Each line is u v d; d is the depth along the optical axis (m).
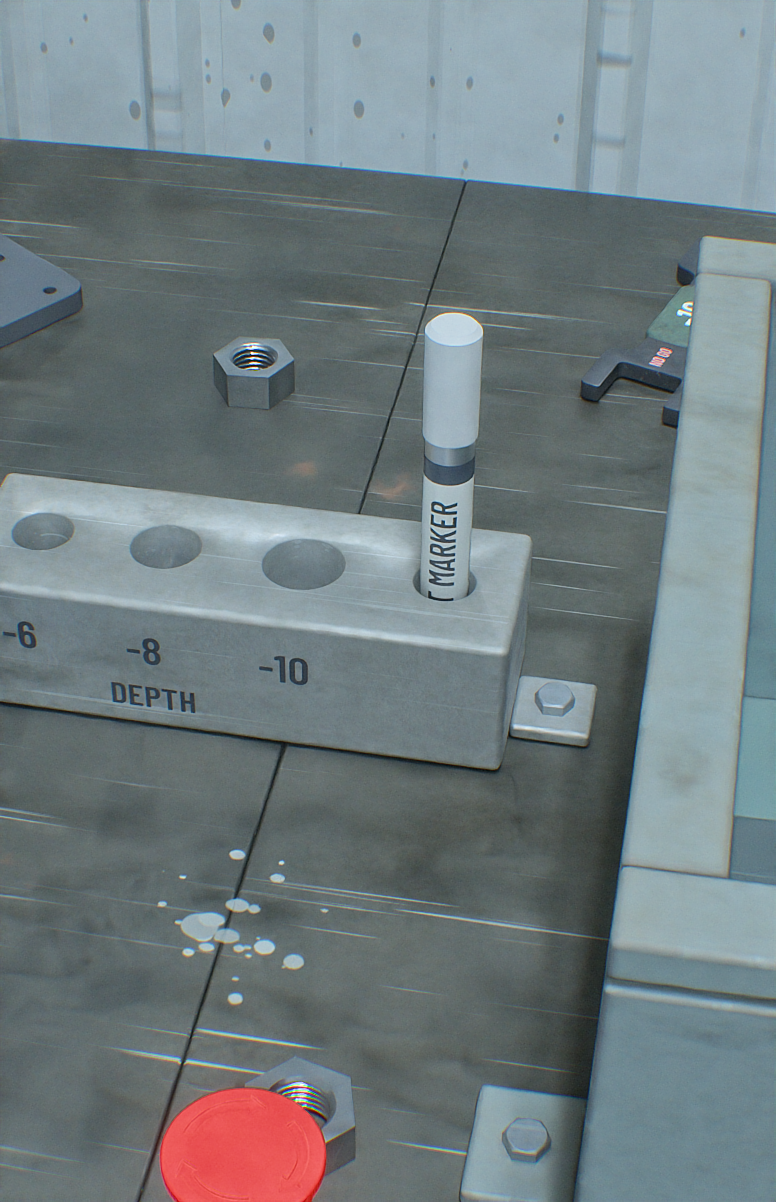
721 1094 0.420
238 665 0.690
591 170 1.036
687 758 0.436
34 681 0.713
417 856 0.671
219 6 1.035
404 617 0.678
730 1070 0.415
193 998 0.624
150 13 1.024
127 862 0.667
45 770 0.700
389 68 1.041
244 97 1.066
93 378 0.885
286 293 0.941
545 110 1.039
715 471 0.517
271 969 0.633
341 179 1.026
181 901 0.654
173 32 1.029
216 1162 0.487
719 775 0.433
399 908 0.653
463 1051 0.609
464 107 1.044
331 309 0.930
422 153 1.068
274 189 1.018
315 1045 0.610
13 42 1.065
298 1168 0.487
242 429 0.857
